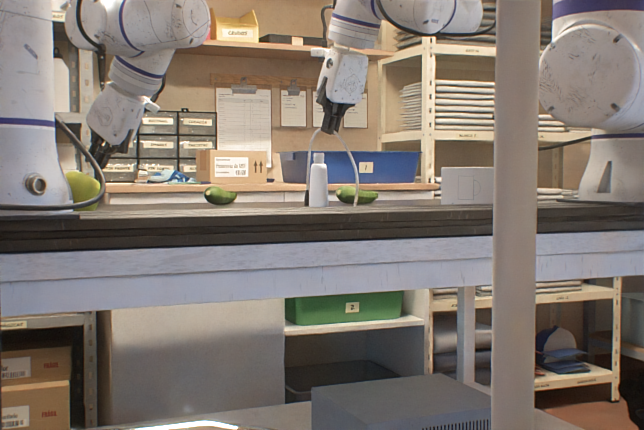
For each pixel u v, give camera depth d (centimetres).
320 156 171.6
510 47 41.0
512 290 41.6
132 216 105.9
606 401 334.3
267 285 112.2
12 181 98.3
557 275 131.7
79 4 129.4
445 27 159.5
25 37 100.3
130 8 139.8
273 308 263.3
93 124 164.3
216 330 256.5
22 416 246.9
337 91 163.1
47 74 104.1
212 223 108.9
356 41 160.0
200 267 107.4
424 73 293.3
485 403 201.7
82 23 143.1
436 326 319.0
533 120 41.3
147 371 248.9
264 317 262.3
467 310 271.8
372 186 272.8
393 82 333.8
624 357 386.0
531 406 42.3
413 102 310.4
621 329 355.8
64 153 260.5
